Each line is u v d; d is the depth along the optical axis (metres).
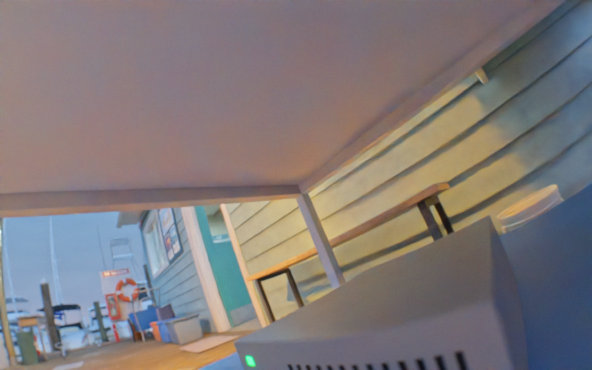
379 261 1.219
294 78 0.417
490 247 0.134
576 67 0.499
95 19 0.184
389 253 1.182
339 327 0.138
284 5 0.274
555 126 0.615
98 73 0.246
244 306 2.758
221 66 0.334
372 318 0.128
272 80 0.402
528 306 0.161
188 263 2.973
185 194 0.619
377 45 0.398
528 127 0.699
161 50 0.266
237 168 0.648
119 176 0.462
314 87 0.459
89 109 0.286
